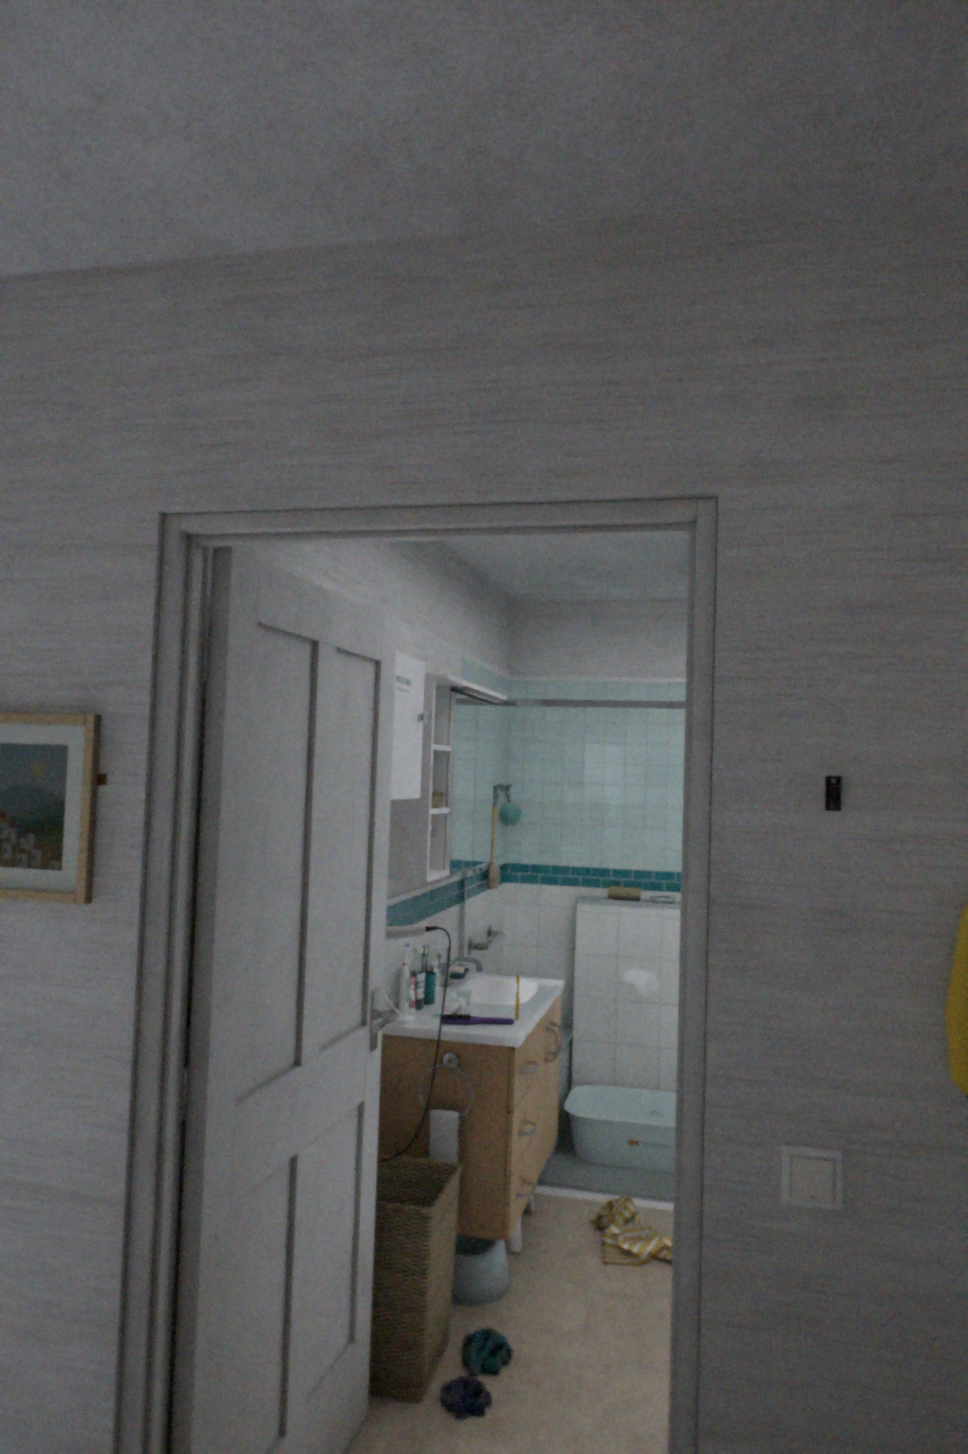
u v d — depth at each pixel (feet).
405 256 5.436
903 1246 4.608
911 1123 4.628
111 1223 5.516
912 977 4.662
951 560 4.723
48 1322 5.570
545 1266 11.118
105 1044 5.584
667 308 5.095
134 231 5.472
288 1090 6.880
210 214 5.278
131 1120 5.554
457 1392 8.598
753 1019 4.811
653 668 16.090
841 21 3.800
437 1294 8.982
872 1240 4.639
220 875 5.958
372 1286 8.743
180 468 5.676
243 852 6.218
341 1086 7.757
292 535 5.669
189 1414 5.778
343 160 4.771
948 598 4.717
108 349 5.826
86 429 5.830
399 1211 8.709
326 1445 7.612
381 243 5.473
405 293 5.425
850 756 4.777
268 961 6.661
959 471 4.737
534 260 5.270
